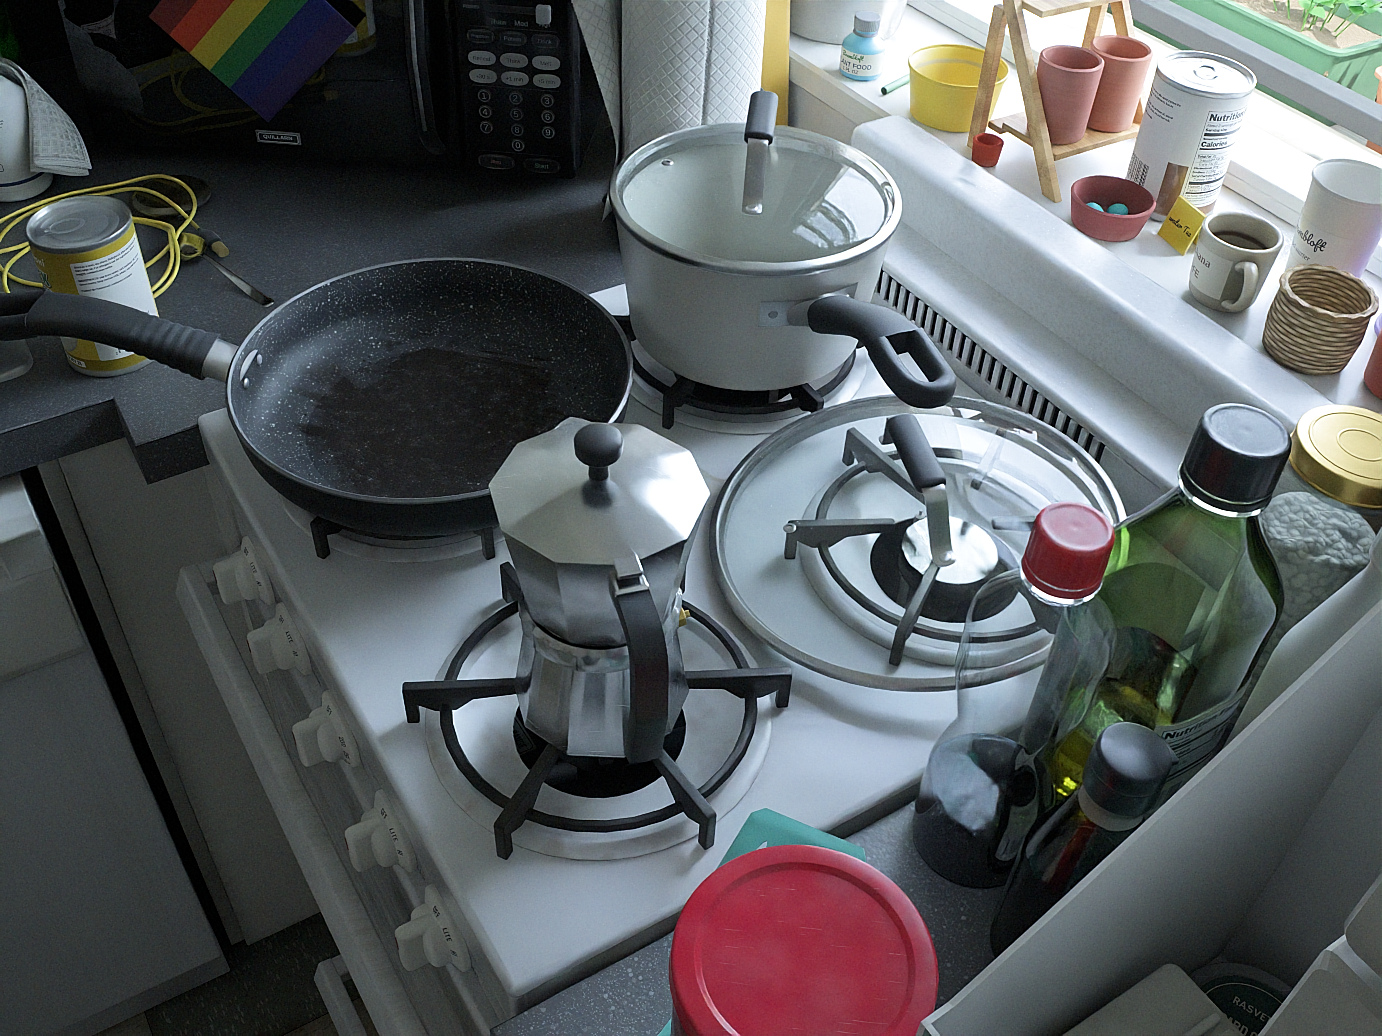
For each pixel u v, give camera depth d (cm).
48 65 136.5
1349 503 64.0
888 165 107.0
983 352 100.0
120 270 93.1
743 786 71.1
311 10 108.1
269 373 88.1
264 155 123.3
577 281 109.2
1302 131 122.2
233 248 111.2
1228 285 92.1
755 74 104.3
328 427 86.9
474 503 76.0
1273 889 61.1
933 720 75.3
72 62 137.1
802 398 93.3
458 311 95.2
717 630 77.5
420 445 85.9
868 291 90.3
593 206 118.3
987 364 96.7
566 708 66.7
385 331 94.0
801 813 70.3
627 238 88.0
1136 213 102.4
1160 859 47.2
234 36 110.4
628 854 67.7
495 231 114.6
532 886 66.5
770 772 72.2
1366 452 65.0
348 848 76.1
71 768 115.8
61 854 121.7
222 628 95.4
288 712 105.8
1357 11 135.9
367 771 84.8
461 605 80.4
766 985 49.7
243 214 115.3
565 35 109.2
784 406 93.4
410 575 82.1
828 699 76.1
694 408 96.4
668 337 90.5
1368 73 137.0
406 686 71.8
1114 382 92.8
